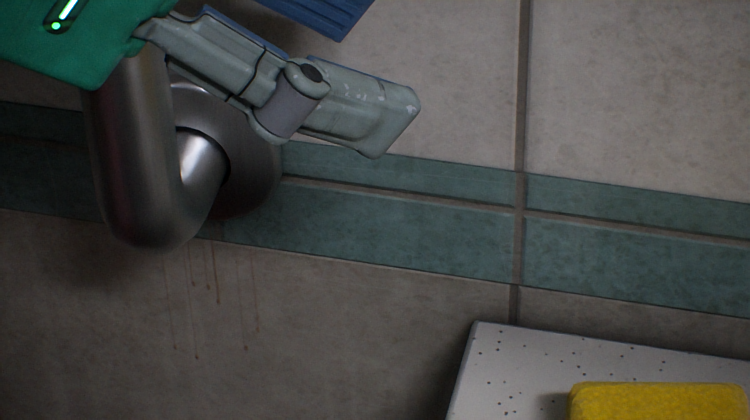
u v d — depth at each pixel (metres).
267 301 0.796
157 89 0.638
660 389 0.690
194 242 0.782
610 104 0.681
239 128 0.722
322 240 0.762
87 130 0.654
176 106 0.721
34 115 0.752
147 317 0.821
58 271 0.815
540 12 0.661
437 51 0.683
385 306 0.781
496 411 0.729
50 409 0.884
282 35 0.695
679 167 0.694
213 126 0.723
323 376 0.820
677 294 0.736
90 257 0.803
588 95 0.681
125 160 0.651
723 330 0.745
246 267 0.785
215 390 0.844
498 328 0.762
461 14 0.669
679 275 0.729
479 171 0.717
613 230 0.721
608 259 0.732
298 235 0.763
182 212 0.685
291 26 0.691
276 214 0.758
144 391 0.857
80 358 0.852
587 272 0.739
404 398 0.818
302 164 0.736
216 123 0.722
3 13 0.507
